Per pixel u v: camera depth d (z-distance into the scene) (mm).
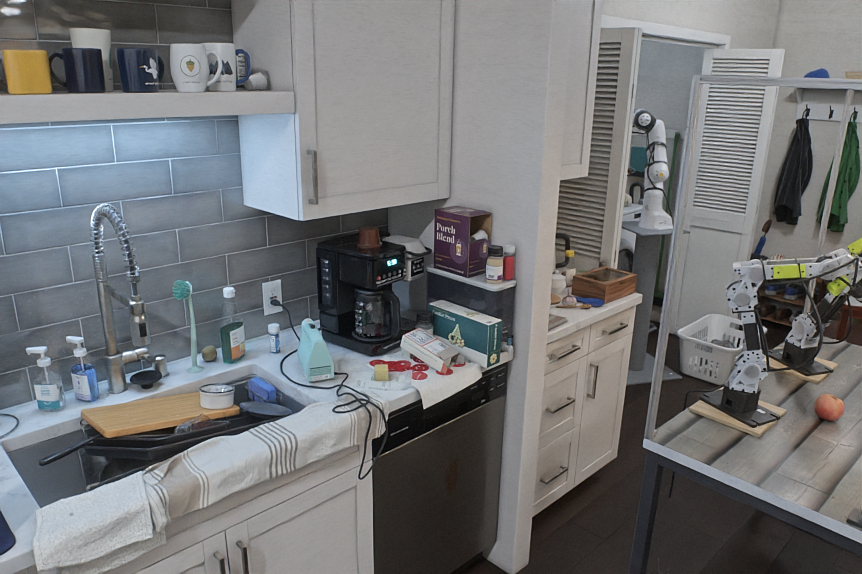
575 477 2806
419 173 2155
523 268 2111
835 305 2138
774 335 4869
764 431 1903
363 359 2103
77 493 1757
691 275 4632
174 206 1931
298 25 1712
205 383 1959
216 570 1575
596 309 2604
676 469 1822
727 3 4155
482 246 2156
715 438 1871
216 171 1998
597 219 3069
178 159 1905
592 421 2804
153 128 1834
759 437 1879
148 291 1937
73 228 1747
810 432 1910
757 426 1913
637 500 2919
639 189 4981
